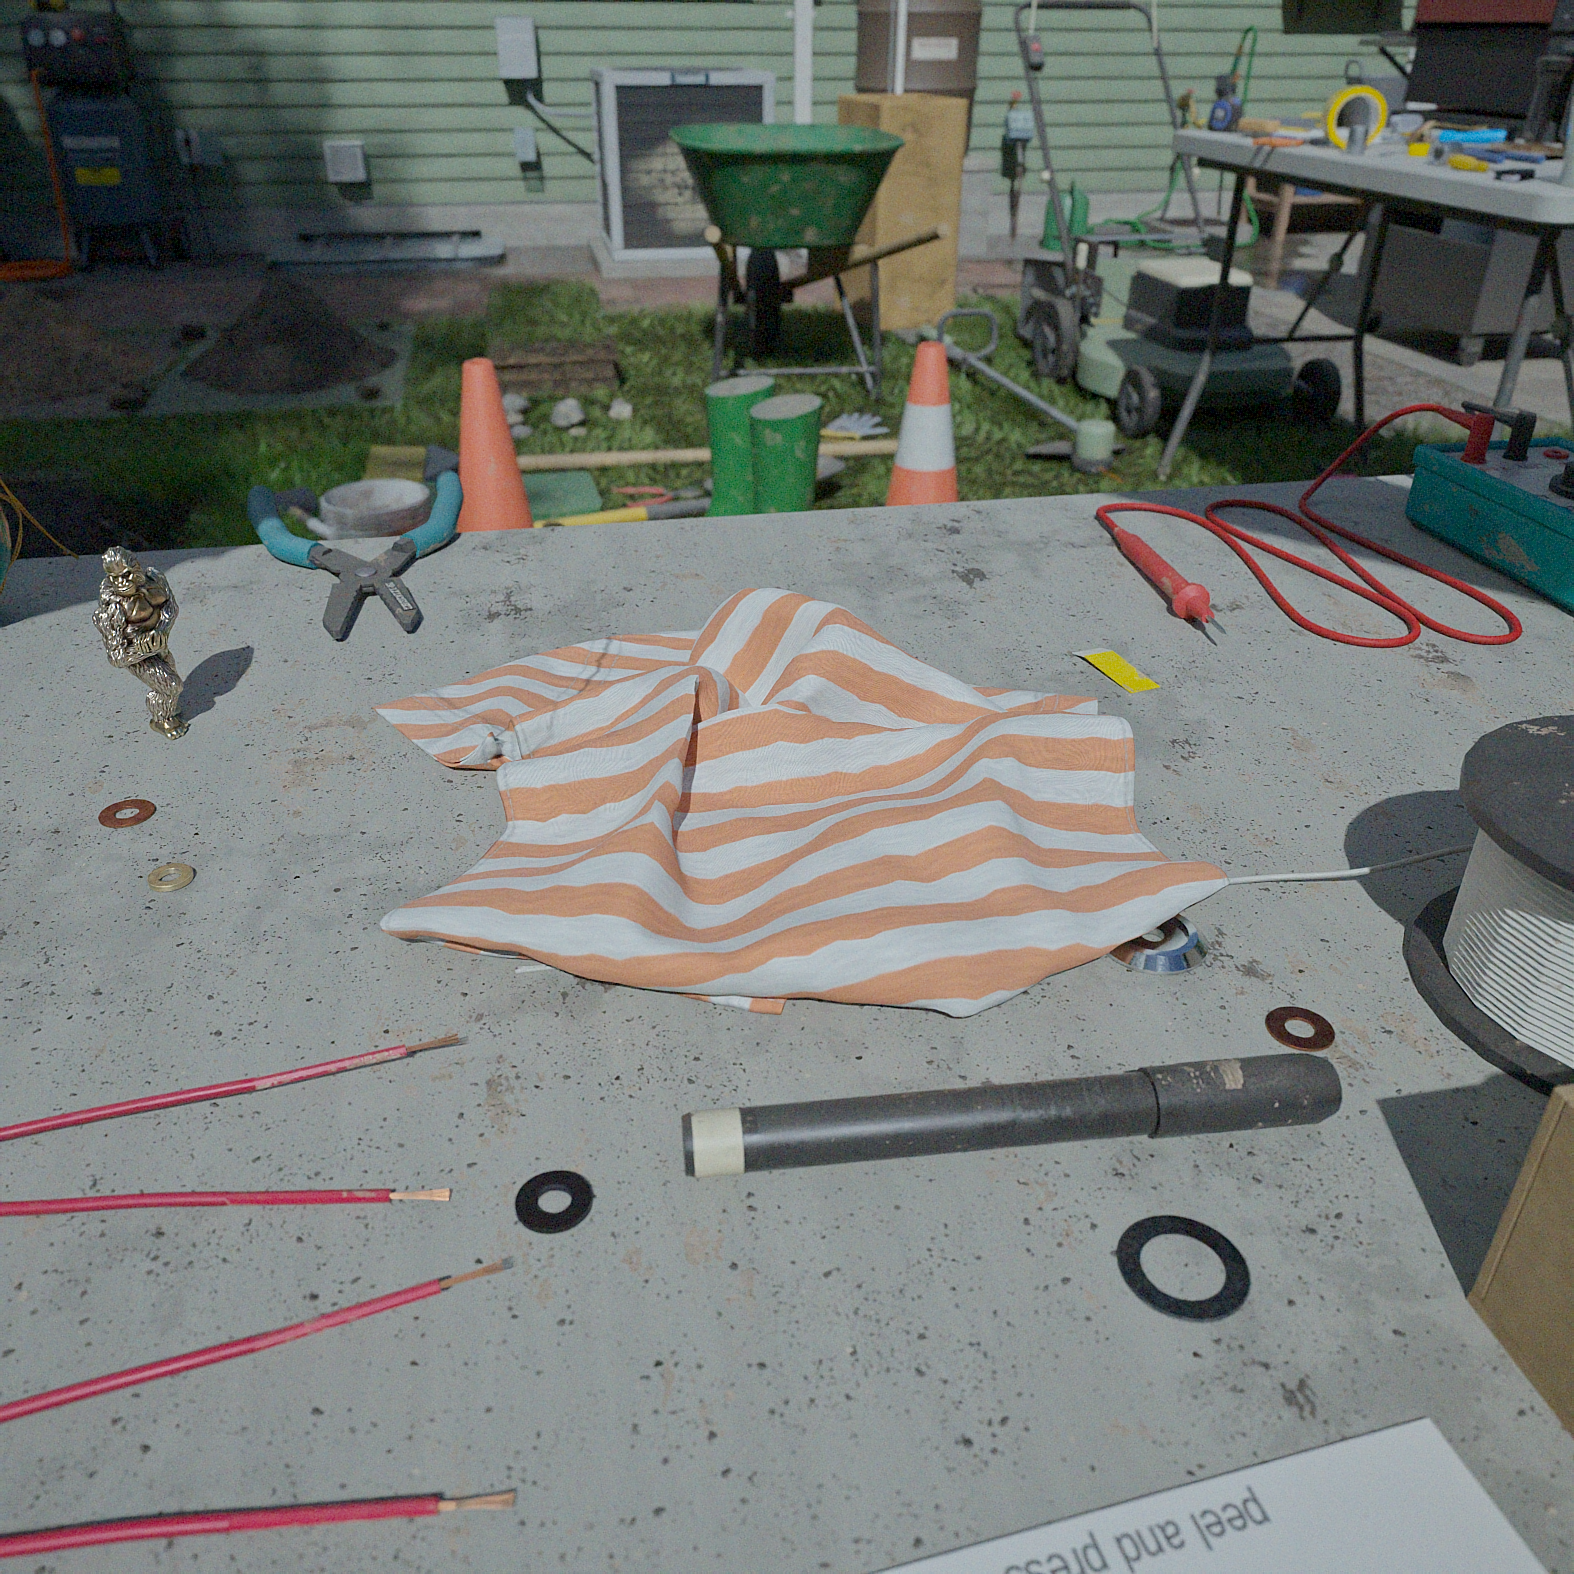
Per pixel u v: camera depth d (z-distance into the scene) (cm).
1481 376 408.7
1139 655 50.7
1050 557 59.8
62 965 33.9
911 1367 23.9
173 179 567.8
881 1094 29.9
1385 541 61.9
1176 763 43.3
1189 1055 31.1
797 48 603.3
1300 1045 31.3
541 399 368.7
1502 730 33.6
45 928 35.2
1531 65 378.2
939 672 42.4
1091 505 66.3
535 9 582.2
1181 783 42.2
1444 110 437.3
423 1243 26.3
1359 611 54.5
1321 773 42.8
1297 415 358.7
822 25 607.0
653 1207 27.1
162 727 44.4
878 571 58.2
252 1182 27.6
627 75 519.2
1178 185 675.3
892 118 427.7
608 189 556.0
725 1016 32.3
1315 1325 24.7
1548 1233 22.9
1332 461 326.9
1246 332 350.3
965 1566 20.7
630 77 519.8
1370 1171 28.0
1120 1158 28.3
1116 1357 24.1
